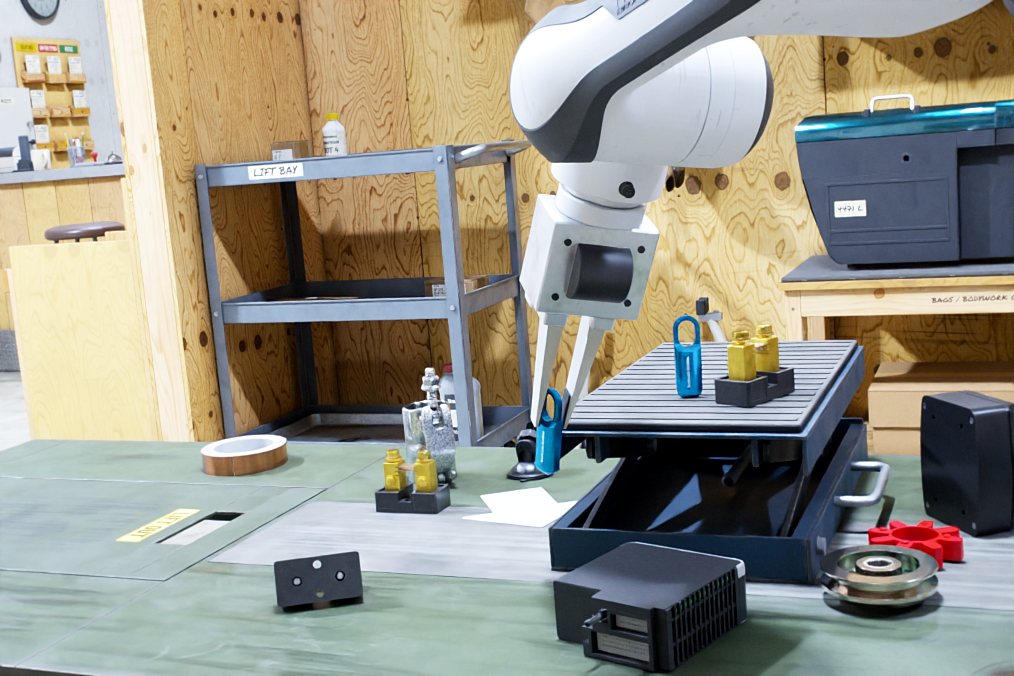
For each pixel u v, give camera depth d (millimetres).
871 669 888
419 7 3752
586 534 1119
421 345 3941
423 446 1451
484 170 3764
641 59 749
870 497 1164
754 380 1110
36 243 6025
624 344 3696
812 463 1058
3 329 6190
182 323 3339
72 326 3468
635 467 1372
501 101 3708
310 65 3917
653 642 908
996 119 2868
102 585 1199
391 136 3857
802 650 928
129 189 3317
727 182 3506
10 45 7017
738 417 1073
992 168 2911
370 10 3811
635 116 820
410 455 1462
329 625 1052
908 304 2938
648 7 738
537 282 1006
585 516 1216
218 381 3483
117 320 3409
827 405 1141
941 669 879
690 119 837
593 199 974
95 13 7663
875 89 3322
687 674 904
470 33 3707
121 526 1391
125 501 1493
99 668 1000
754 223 3497
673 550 1023
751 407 1111
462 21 3710
